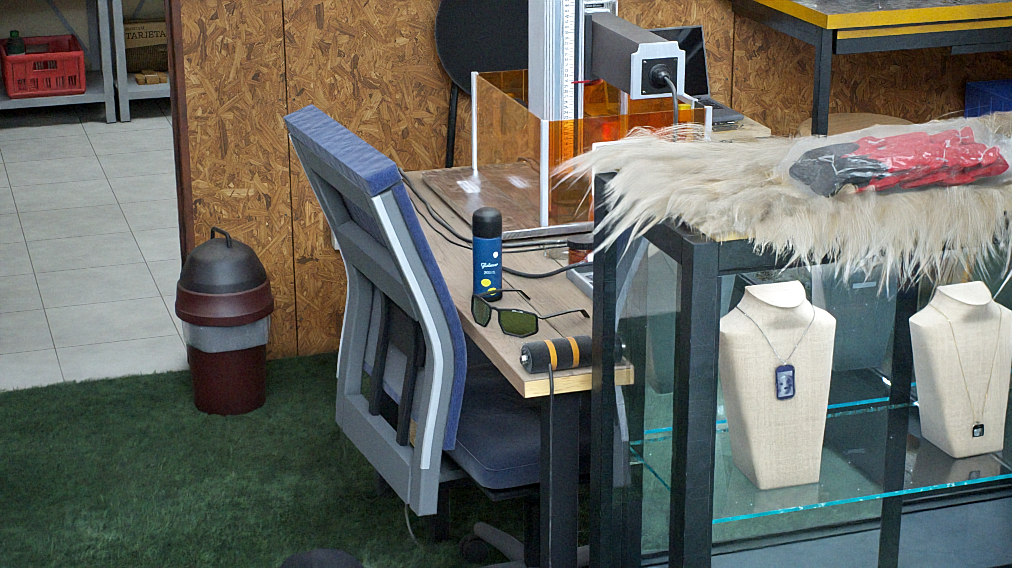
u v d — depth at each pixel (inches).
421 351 123.07
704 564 97.07
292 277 187.64
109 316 202.45
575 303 122.07
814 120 174.34
